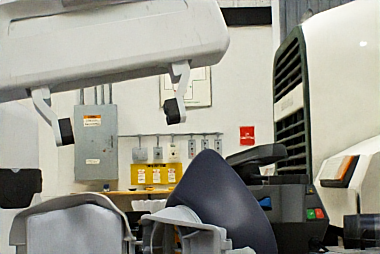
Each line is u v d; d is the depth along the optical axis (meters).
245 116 6.768
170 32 0.535
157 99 6.773
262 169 6.728
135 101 6.770
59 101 6.763
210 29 0.540
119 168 6.715
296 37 3.134
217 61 0.559
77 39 0.524
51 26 0.527
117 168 6.597
